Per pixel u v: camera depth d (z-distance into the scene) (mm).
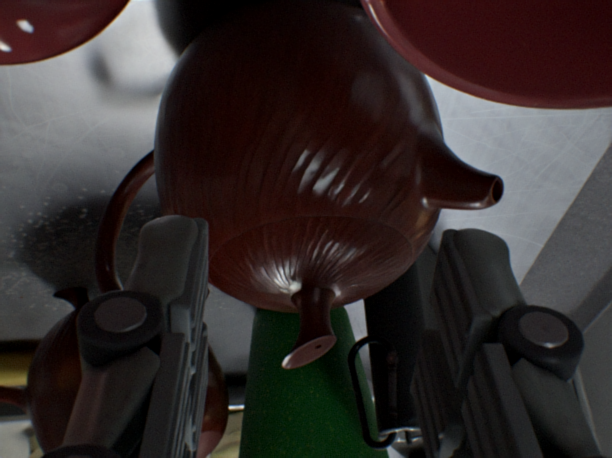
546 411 128
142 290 145
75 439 122
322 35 207
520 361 136
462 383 155
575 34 129
